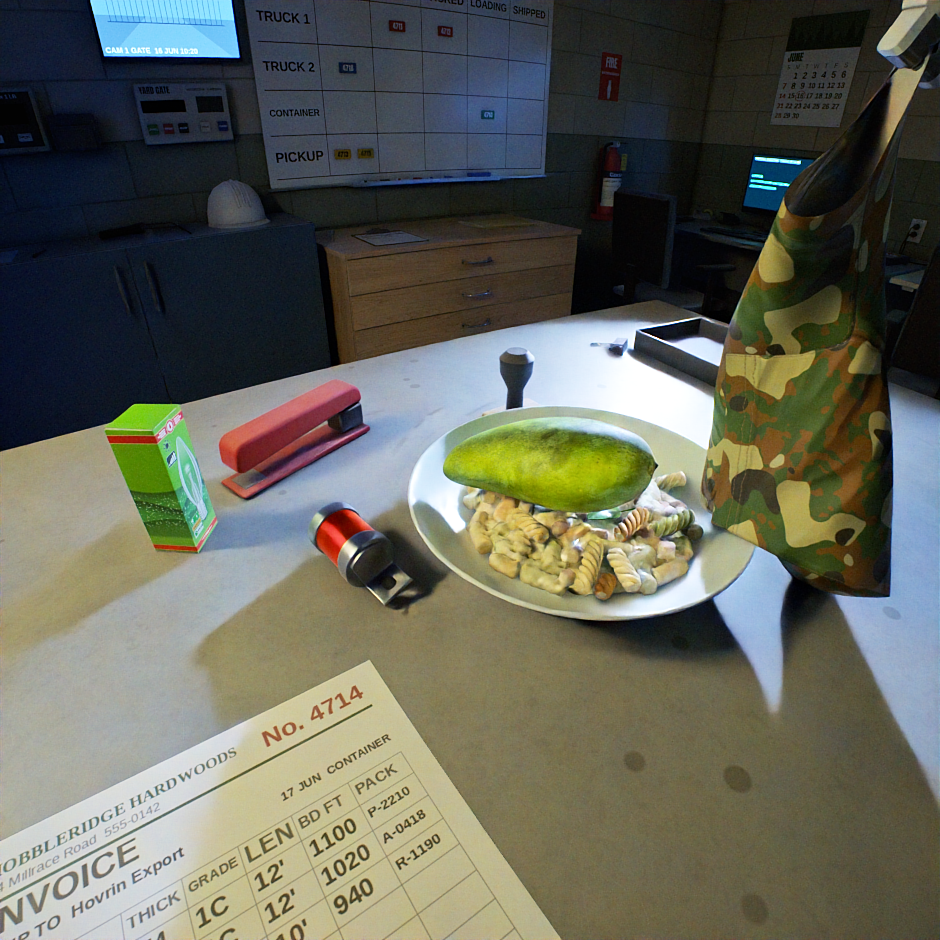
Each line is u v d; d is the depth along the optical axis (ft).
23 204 5.422
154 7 5.065
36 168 5.338
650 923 0.637
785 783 0.790
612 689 0.953
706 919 0.638
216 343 6.109
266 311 6.272
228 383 6.423
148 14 5.067
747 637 1.046
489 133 8.162
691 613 1.106
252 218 6.059
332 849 0.713
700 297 8.671
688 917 0.641
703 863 0.697
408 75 7.053
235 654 1.005
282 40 6.025
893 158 0.696
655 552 1.122
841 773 0.798
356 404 1.702
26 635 1.015
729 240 8.690
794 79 8.867
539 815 0.762
